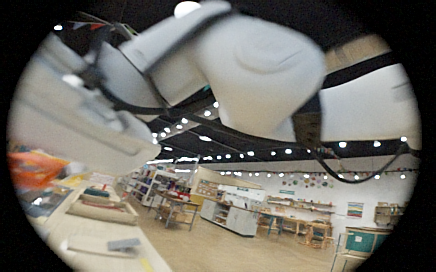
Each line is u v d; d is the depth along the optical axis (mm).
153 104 147
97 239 446
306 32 2583
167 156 18518
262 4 2314
